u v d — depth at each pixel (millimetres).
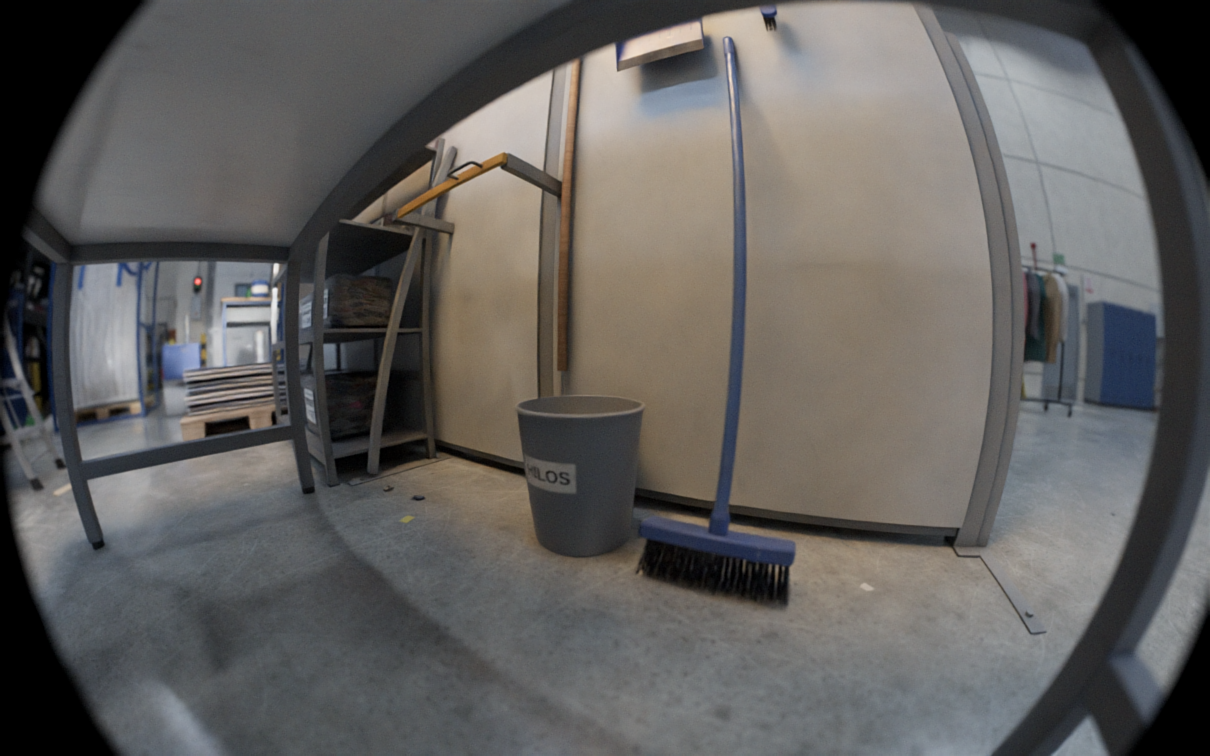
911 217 518
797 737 248
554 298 947
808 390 675
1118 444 836
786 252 659
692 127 704
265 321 1803
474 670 357
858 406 628
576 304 915
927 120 442
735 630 449
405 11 159
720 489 556
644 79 734
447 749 230
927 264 519
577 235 890
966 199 444
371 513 754
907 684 271
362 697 262
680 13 177
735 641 425
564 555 671
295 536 570
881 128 503
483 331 1097
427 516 784
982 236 443
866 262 583
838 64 504
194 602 258
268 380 1477
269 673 229
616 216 830
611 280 859
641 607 517
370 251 1157
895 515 601
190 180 231
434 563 594
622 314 856
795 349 679
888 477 606
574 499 637
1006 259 427
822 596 498
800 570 586
